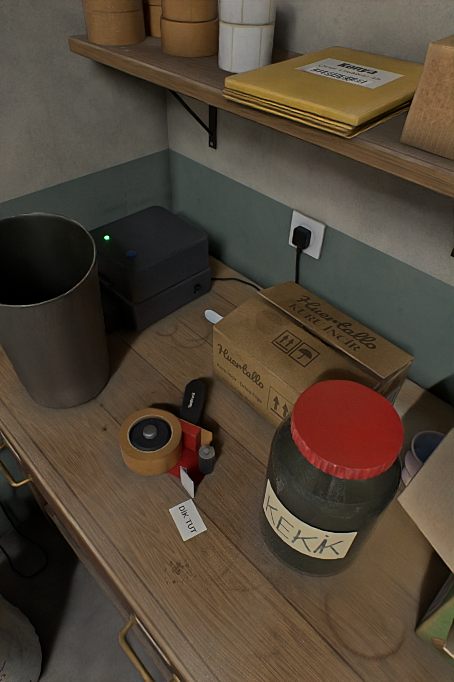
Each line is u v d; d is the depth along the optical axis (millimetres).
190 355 1001
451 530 539
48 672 1294
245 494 773
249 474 800
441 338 876
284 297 909
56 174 1025
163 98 1115
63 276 904
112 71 992
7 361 972
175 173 1234
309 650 616
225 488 780
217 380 952
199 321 1081
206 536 721
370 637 629
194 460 814
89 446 831
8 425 858
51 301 659
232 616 642
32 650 1208
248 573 684
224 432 861
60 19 870
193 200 1233
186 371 967
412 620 646
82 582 1464
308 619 643
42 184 1014
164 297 1036
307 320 854
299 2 768
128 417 816
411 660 612
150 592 661
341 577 684
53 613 1399
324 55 689
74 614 1399
